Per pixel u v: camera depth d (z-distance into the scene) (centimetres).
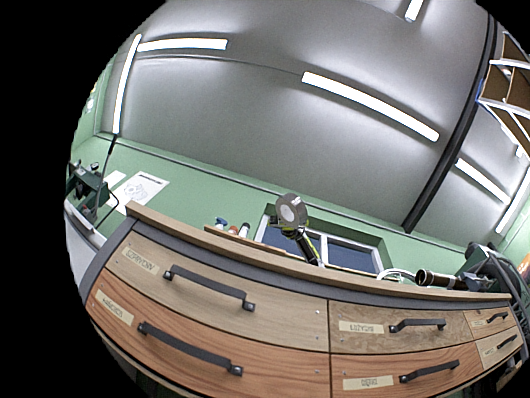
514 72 69.2
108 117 155.8
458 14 111.0
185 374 18.5
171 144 193.1
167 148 195.0
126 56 113.8
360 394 25.6
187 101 170.4
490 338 43.0
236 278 39.3
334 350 33.1
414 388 27.5
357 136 198.5
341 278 47.9
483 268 116.0
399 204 238.0
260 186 209.8
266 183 219.4
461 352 37.4
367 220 233.2
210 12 117.7
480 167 211.5
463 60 146.0
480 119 180.1
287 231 99.2
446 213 245.9
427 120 187.2
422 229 257.8
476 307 56.3
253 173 216.5
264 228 179.9
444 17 119.4
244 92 172.7
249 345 28.5
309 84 172.0
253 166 212.5
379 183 224.4
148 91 154.7
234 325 30.6
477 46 131.0
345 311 42.3
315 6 127.8
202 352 21.0
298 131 195.5
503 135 186.1
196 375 19.4
